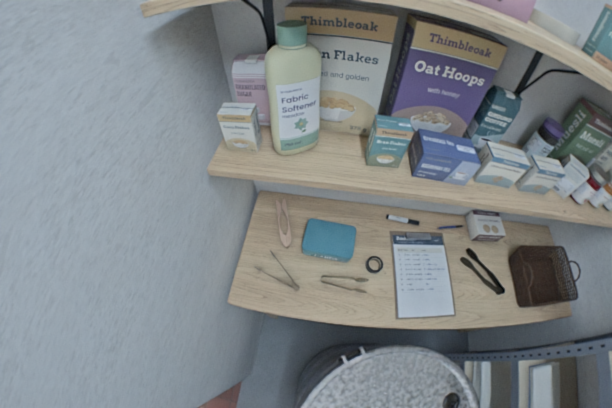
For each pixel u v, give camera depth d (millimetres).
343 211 875
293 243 807
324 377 568
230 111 422
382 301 676
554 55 151
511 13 174
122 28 215
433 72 356
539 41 149
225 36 454
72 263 200
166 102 347
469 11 159
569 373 403
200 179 507
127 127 273
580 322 474
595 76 138
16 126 122
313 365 1008
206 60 438
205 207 547
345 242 741
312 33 351
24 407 94
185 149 431
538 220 768
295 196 921
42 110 146
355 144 500
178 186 424
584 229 563
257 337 1301
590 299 461
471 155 384
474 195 413
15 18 87
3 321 104
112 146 252
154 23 267
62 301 180
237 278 737
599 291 428
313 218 795
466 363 786
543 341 635
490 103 379
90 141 216
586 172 319
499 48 279
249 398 1119
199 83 434
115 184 267
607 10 108
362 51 360
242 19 418
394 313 650
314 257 775
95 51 189
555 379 390
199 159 491
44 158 158
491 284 640
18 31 95
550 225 772
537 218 758
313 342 1327
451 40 299
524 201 397
